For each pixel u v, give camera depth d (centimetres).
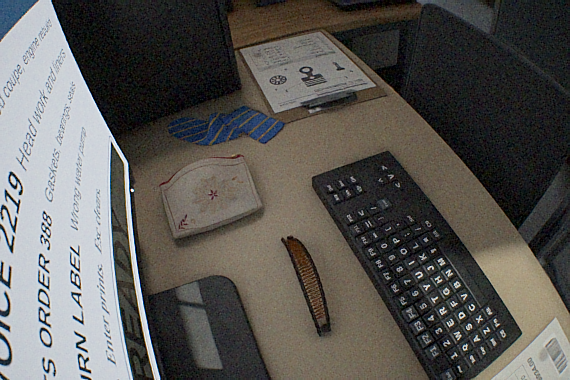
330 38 80.8
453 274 38.5
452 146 69.6
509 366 30.5
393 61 180.9
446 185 49.4
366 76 68.1
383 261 40.5
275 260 44.7
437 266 39.7
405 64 110.8
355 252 43.4
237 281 43.2
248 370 34.5
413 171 51.8
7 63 15.2
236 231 48.1
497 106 54.0
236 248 46.4
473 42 53.0
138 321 26.8
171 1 48.6
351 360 35.3
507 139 54.6
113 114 59.6
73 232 21.0
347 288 41.2
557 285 89.1
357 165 51.5
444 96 66.2
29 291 13.1
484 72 53.6
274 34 84.7
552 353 29.5
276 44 80.0
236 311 39.3
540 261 95.6
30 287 13.3
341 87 66.1
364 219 45.1
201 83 63.1
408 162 53.0
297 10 94.6
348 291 41.0
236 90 69.4
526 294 36.2
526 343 31.9
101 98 56.0
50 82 22.5
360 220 45.1
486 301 35.5
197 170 48.5
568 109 39.1
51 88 22.5
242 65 75.8
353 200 47.3
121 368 19.5
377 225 44.4
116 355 19.8
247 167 51.7
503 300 36.5
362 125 59.3
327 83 67.4
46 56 22.0
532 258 39.3
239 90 69.3
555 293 35.0
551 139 44.4
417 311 36.2
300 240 46.3
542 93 43.0
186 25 53.1
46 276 15.4
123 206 35.1
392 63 181.8
